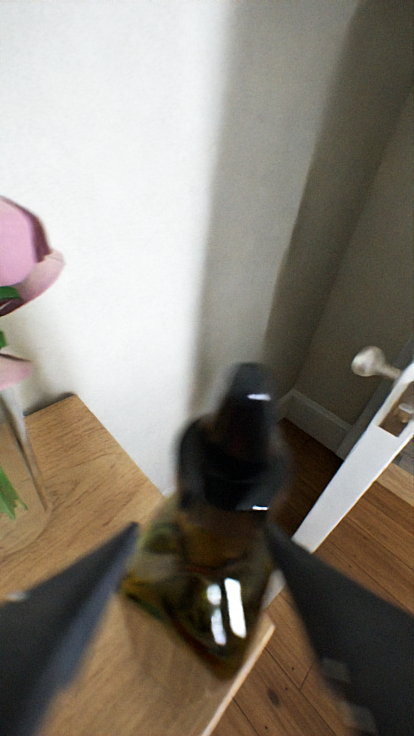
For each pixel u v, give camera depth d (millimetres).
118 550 103
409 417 347
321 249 948
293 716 782
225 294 700
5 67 274
